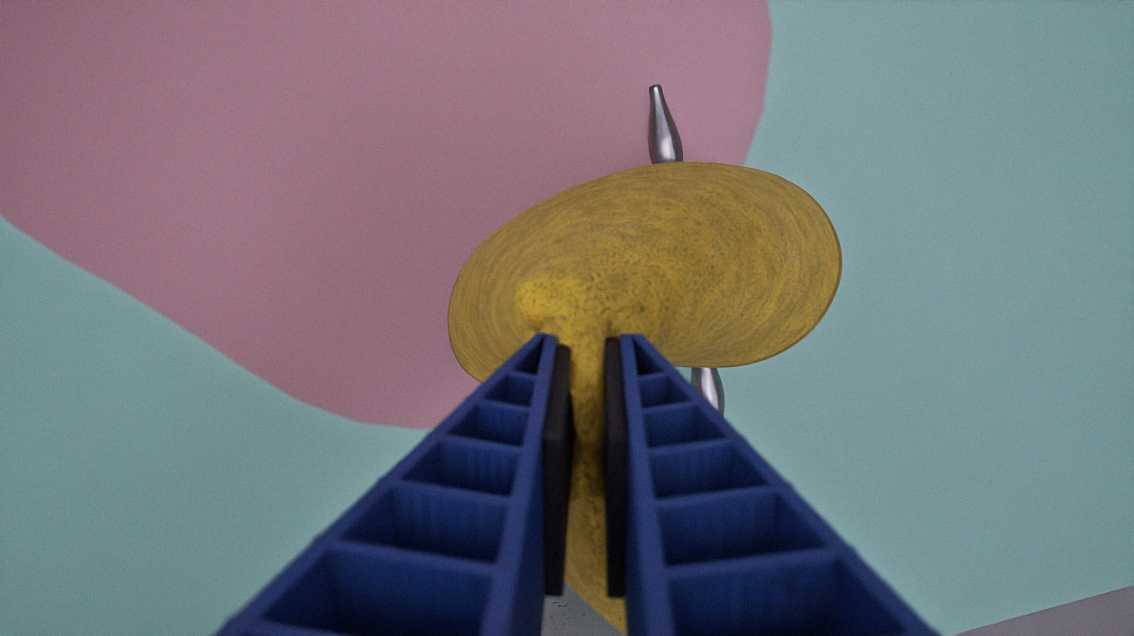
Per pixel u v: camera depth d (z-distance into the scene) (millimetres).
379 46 403
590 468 98
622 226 145
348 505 437
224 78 411
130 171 422
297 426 433
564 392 89
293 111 411
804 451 414
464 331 240
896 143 390
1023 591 415
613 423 81
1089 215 388
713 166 234
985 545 413
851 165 393
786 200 231
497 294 152
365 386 427
